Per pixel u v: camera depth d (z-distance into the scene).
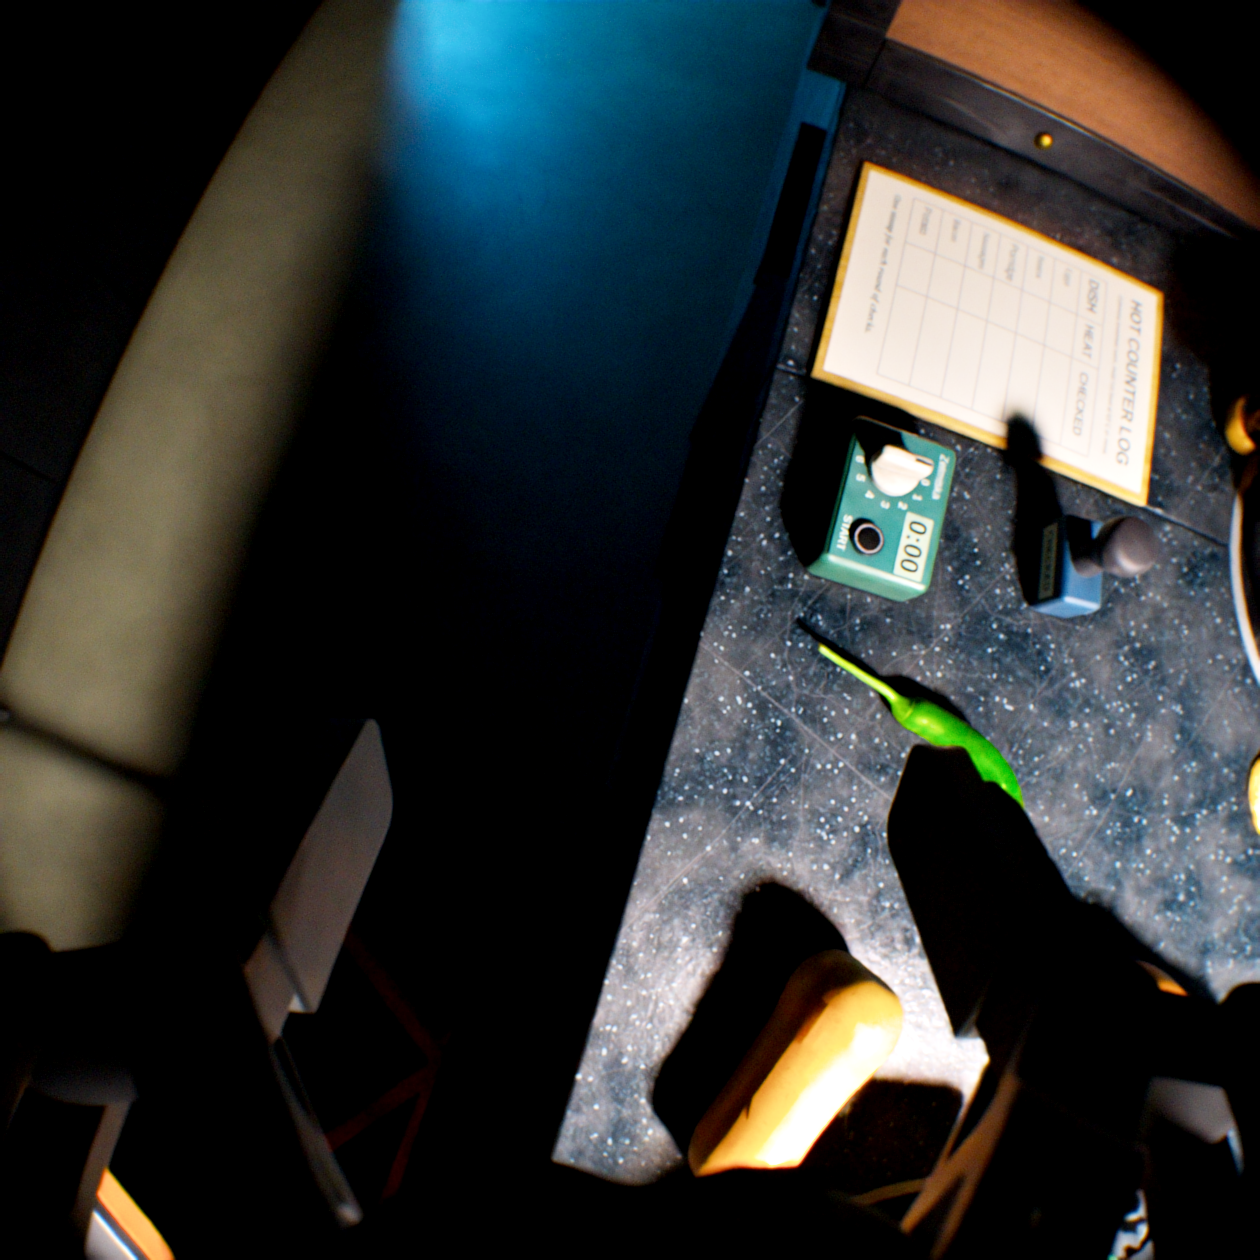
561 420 1.311
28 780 1.150
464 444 1.289
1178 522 0.409
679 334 1.352
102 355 1.108
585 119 1.388
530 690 1.253
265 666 1.213
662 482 1.317
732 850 0.360
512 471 1.292
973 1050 0.360
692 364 1.348
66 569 1.195
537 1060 0.711
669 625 0.907
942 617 0.384
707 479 0.767
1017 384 0.399
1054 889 0.085
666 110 1.409
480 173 1.352
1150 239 0.431
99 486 1.216
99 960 0.071
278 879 0.078
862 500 0.355
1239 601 0.405
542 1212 0.051
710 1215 0.051
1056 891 0.084
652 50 1.425
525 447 1.299
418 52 1.373
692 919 0.354
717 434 0.806
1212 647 0.400
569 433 1.310
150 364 1.249
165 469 1.232
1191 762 0.391
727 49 1.444
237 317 1.274
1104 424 0.403
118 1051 0.066
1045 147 0.407
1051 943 0.074
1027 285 0.408
